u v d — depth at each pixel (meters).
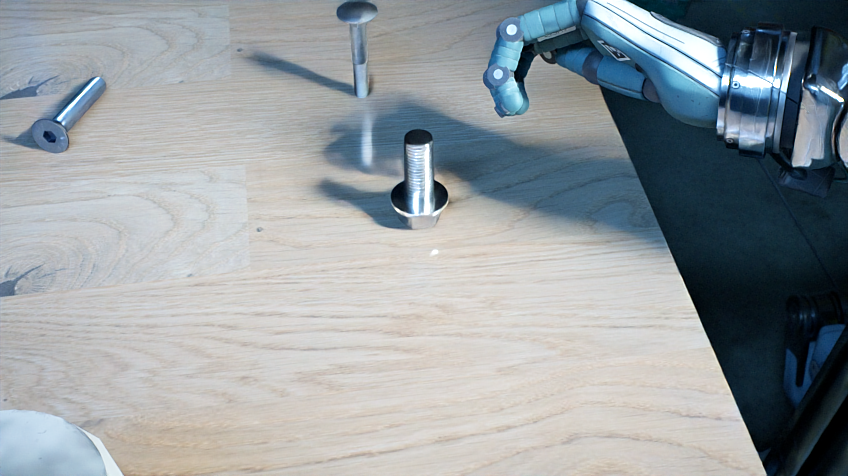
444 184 0.675
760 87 0.537
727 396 0.559
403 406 0.557
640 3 2.305
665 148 2.001
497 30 0.607
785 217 1.869
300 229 0.649
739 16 2.302
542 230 0.646
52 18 0.810
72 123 0.706
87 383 0.569
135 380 0.570
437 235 0.644
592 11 0.570
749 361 1.649
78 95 0.721
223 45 0.783
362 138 0.708
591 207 0.659
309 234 0.646
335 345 0.586
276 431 0.547
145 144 0.706
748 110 0.541
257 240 0.643
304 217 0.656
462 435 0.544
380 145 0.702
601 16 0.568
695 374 0.569
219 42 0.786
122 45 0.785
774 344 1.672
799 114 0.537
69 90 0.748
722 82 0.548
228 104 0.734
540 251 0.634
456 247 0.637
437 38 0.786
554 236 0.642
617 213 0.655
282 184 0.677
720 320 1.707
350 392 0.563
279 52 0.776
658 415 0.551
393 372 0.572
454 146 0.701
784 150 0.603
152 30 0.798
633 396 0.560
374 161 0.691
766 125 0.542
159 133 0.714
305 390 0.565
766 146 0.557
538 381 0.567
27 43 0.788
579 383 0.566
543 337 0.588
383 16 0.807
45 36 0.794
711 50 0.558
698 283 1.763
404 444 0.540
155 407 0.558
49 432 0.411
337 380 0.569
